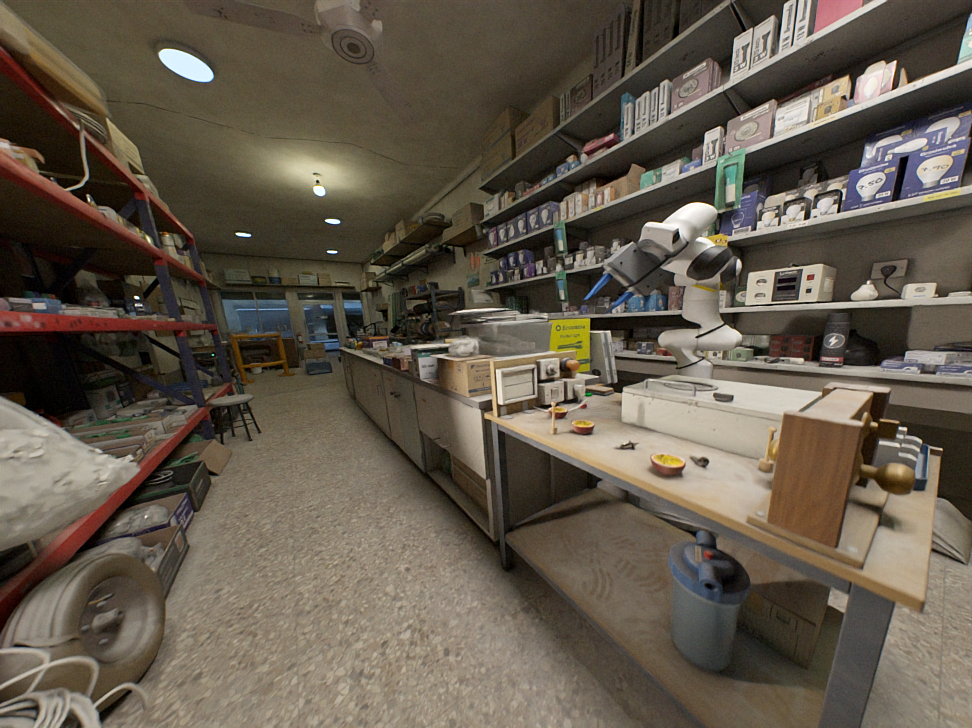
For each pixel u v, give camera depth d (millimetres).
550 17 1843
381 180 3831
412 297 4612
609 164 1956
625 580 811
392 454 2018
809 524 355
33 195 1131
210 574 1078
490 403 991
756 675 588
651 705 669
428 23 1850
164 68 2092
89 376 1961
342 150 3146
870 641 337
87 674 623
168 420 1702
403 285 6201
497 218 2904
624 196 1750
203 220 4959
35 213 1294
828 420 327
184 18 1765
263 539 1247
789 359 1330
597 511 1103
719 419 619
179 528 1171
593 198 1931
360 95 2406
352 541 1215
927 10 1013
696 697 558
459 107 2584
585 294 2541
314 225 5412
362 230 5801
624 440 693
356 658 787
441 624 867
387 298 7296
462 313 1125
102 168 1680
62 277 1785
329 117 2644
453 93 2424
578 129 2081
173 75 2151
